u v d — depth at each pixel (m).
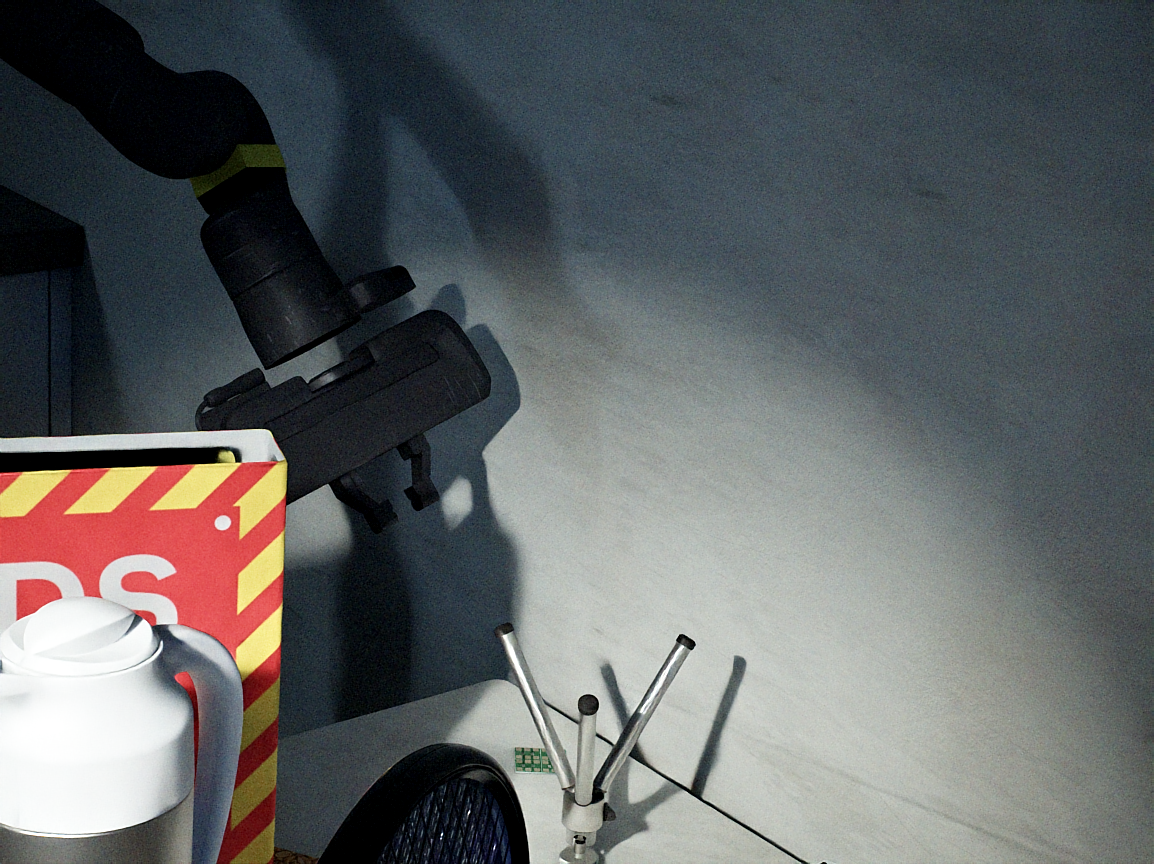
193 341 2.144
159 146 1.619
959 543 1.465
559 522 1.771
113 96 1.635
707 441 1.629
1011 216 1.393
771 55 1.524
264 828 1.384
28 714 1.075
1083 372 1.371
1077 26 1.337
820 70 1.493
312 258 1.649
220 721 1.194
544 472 1.776
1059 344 1.381
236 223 1.633
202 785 1.207
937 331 1.452
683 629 1.680
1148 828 1.388
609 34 1.641
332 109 1.915
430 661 1.932
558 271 1.725
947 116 1.419
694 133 1.591
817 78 1.496
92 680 1.075
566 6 1.672
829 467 1.542
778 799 1.631
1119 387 1.353
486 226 1.783
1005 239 1.400
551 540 1.782
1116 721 1.393
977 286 1.422
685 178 1.605
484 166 1.773
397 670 1.972
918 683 1.511
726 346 1.599
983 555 1.452
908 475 1.489
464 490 1.858
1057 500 1.400
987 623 1.458
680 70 1.592
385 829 0.675
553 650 1.802
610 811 1.524
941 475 1.468
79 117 2.239
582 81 1.671
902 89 1.443
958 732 1.491
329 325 1.636
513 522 1.816
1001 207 1.398
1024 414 1.409
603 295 1.690
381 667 1.990
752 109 1.545
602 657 1.757
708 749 1.680
